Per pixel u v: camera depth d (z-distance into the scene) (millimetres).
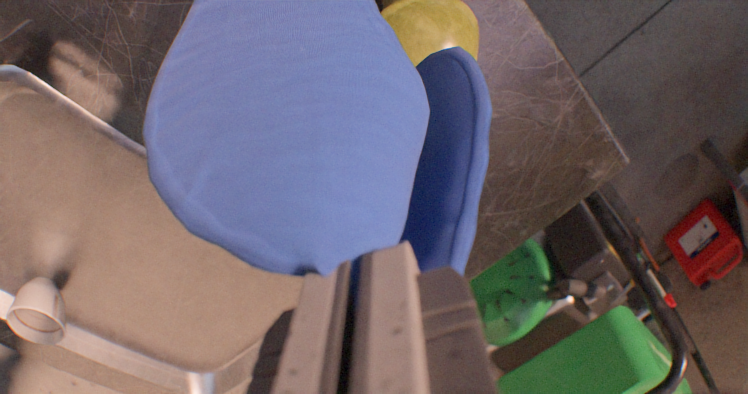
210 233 87
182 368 479
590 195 762
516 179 380
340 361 53
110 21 245
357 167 84
